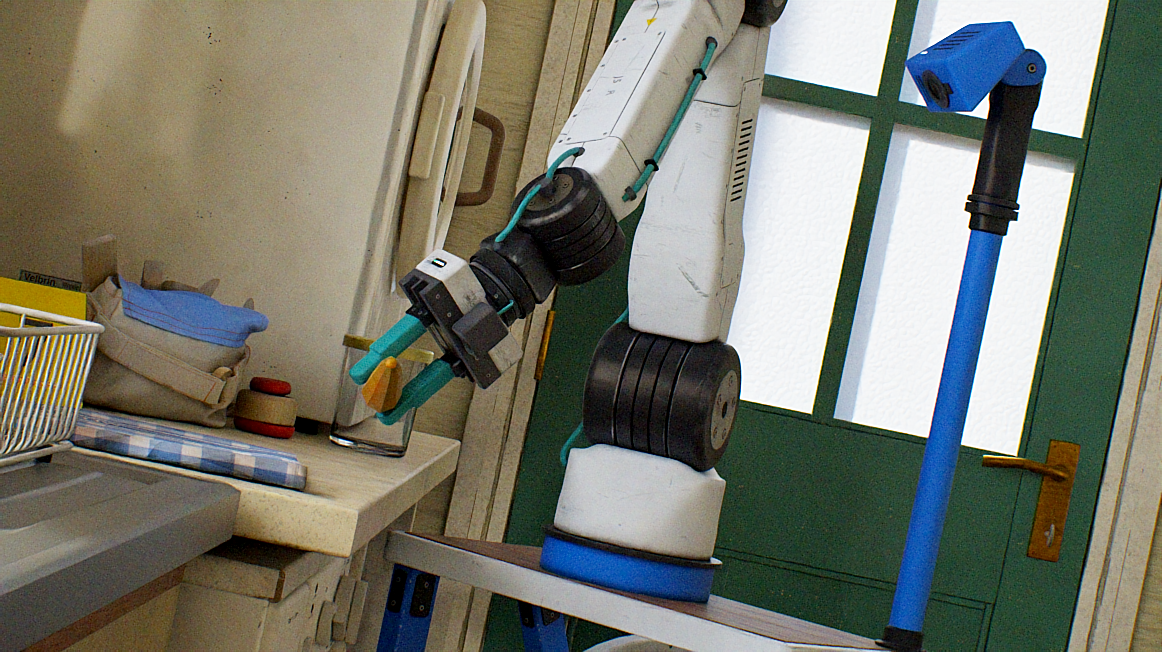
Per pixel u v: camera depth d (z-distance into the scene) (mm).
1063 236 4318
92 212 3110
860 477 4308
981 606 4299
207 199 3107
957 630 4305
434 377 2599
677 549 2945
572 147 2689
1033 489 4299
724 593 4318
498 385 4314
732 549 4309
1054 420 4302
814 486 4309
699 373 2951
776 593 4316
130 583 1816
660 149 2706
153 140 3111
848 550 4304
